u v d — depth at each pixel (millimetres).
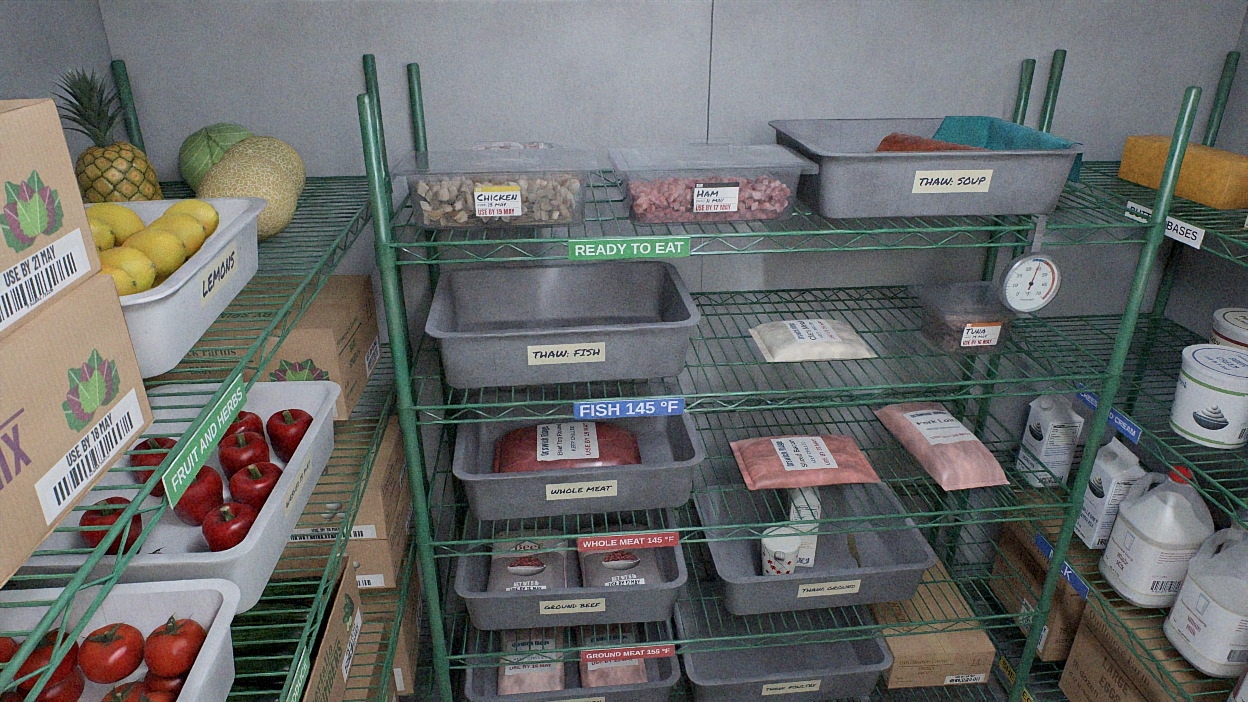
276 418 1373
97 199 1223
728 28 1660
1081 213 1913
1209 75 1793
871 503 2027
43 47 1356
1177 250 1943
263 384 1424
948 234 1906
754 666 1991
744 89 1717
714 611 2144
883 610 2021
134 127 1604
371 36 1605
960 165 1343
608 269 1711
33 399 578
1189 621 1473
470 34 1620
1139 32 1737
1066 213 1910
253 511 1137
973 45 1719
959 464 1652
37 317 597
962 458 1659
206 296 930
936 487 2233
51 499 596
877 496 2002
